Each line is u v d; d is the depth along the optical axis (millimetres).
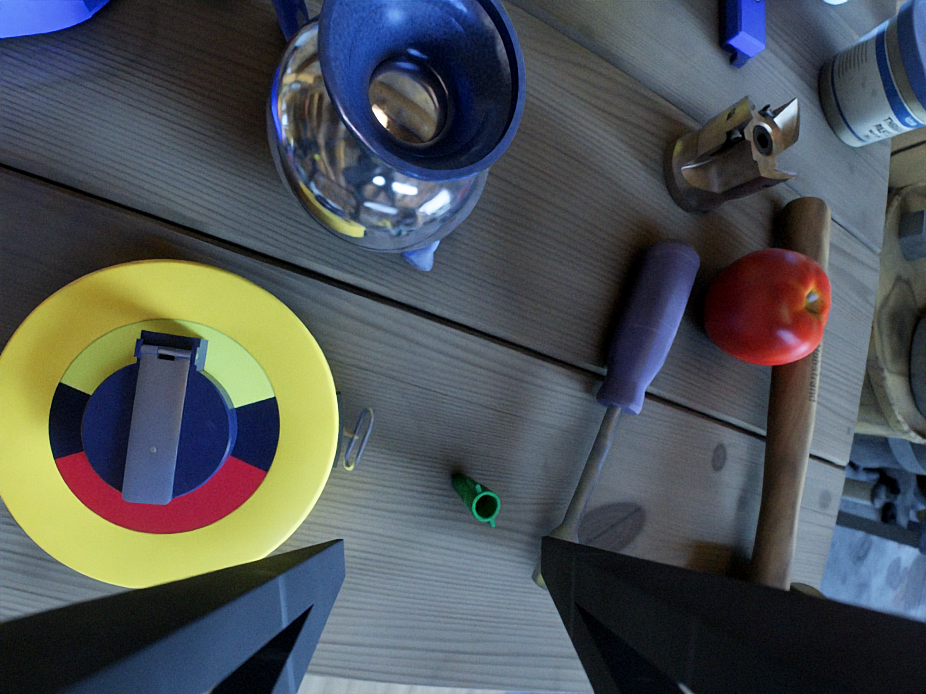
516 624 194
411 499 179
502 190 191
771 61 250
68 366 118
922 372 422
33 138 137
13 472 113
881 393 410
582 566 67
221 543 130
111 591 145
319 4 166
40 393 115
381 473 175
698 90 229
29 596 136
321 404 140
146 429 116
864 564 1661
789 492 215
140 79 147
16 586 135
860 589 1657
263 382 134
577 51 204
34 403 115
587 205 205
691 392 225
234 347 132
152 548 124
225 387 131
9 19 124
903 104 225
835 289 266
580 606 70
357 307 172
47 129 138
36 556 137
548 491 198
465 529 186
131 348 123
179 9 150
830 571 1581
